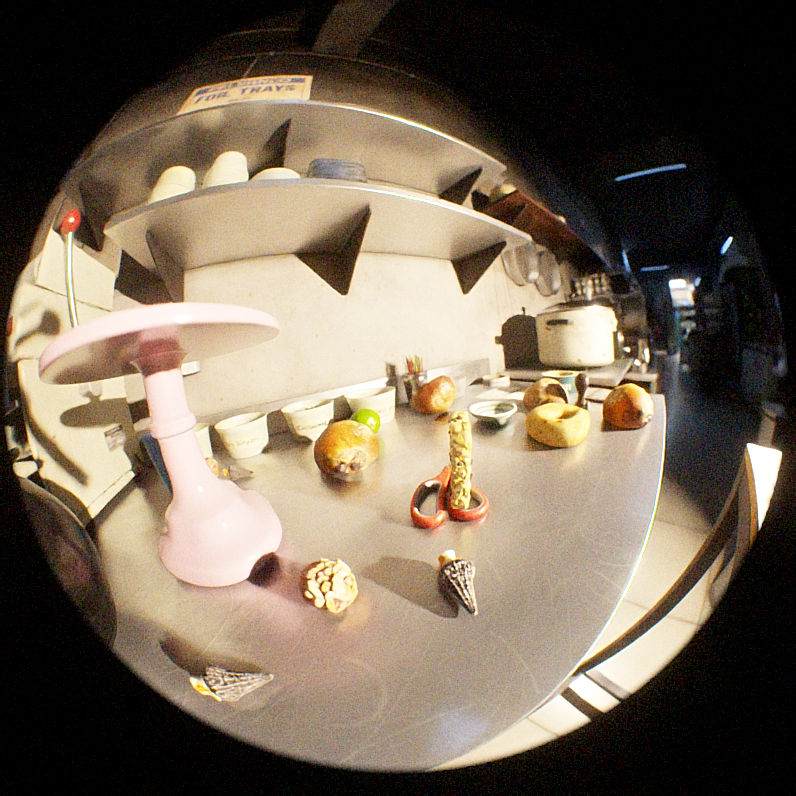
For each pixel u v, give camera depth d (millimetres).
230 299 442
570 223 1366
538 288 993
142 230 166
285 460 357
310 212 340
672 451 910
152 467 277
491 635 69
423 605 102
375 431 418
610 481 161
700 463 587
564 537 125
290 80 171
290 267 501
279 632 75
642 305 1079
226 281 430
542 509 166
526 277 955
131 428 260
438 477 245
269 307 490
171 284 306
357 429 324
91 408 147
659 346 1110
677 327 5349
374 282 609
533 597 86
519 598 89
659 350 1004
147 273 312
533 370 774
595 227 1954
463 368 761
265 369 500
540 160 1203
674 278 3570
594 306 554
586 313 551
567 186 1498
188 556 99
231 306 102
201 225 251
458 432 170
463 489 178
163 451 122
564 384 471
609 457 199
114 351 62
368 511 215
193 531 112
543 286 957
